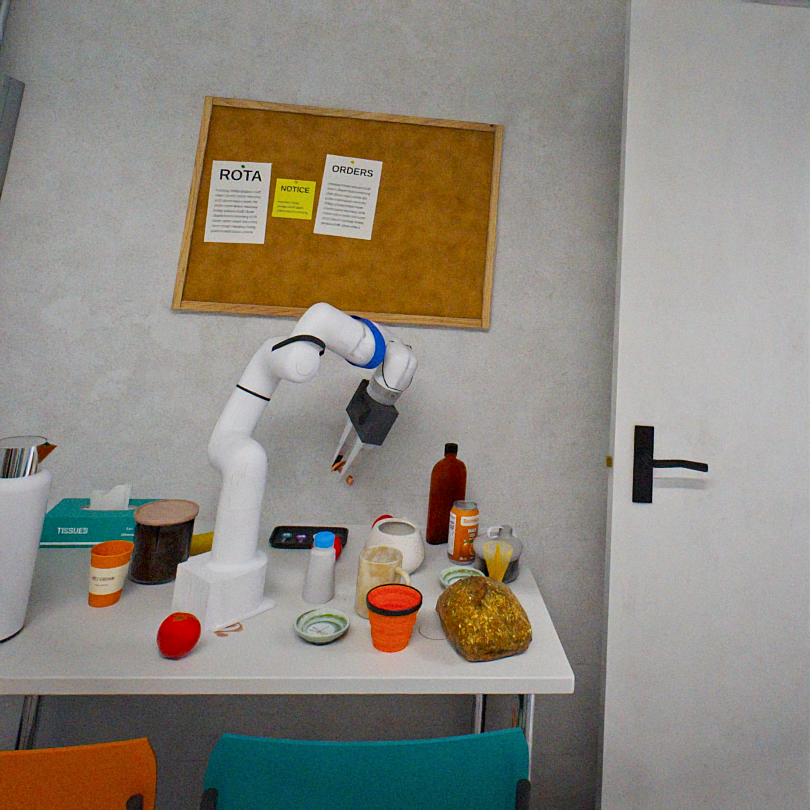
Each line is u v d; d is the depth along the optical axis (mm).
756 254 1549
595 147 1964
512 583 1437
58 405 1661
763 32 1653
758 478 1458
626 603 1387
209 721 1585
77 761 811
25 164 1750
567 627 1724
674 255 1530
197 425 1694
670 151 1574
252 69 1872
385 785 857
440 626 1251
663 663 1373
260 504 1295
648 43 1618
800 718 1380
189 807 1550
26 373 1664
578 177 1941
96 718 1557
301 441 1719
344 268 1796
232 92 1854
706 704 1367
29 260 1711
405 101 1914
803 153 1606
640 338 1488
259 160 1817
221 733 1584
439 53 1952
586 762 1674
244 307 1738
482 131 1913
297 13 1918
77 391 1672
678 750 1347
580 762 1673
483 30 1983
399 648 1164
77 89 1801
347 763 850
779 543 1438
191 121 1825
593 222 1923
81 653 1093
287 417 1725
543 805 1645
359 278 1797
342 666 1110
